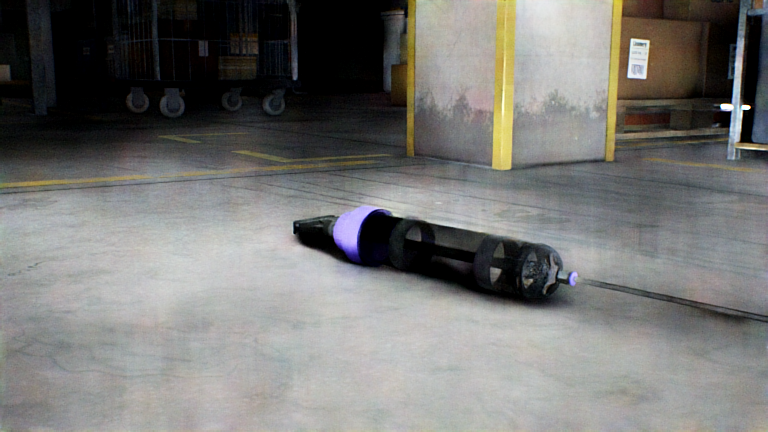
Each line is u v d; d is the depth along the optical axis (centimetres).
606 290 89.0
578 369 65.0
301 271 96.5
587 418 55.8
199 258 102.8
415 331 74.3
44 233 118.0
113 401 58.1
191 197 152.8
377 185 171.0
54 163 207.5
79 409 56.7
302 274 95.1
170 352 68.3
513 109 199.4
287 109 522.1
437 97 218.5
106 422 54.6
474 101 206.0
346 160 219.6
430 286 90.1
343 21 945.9
